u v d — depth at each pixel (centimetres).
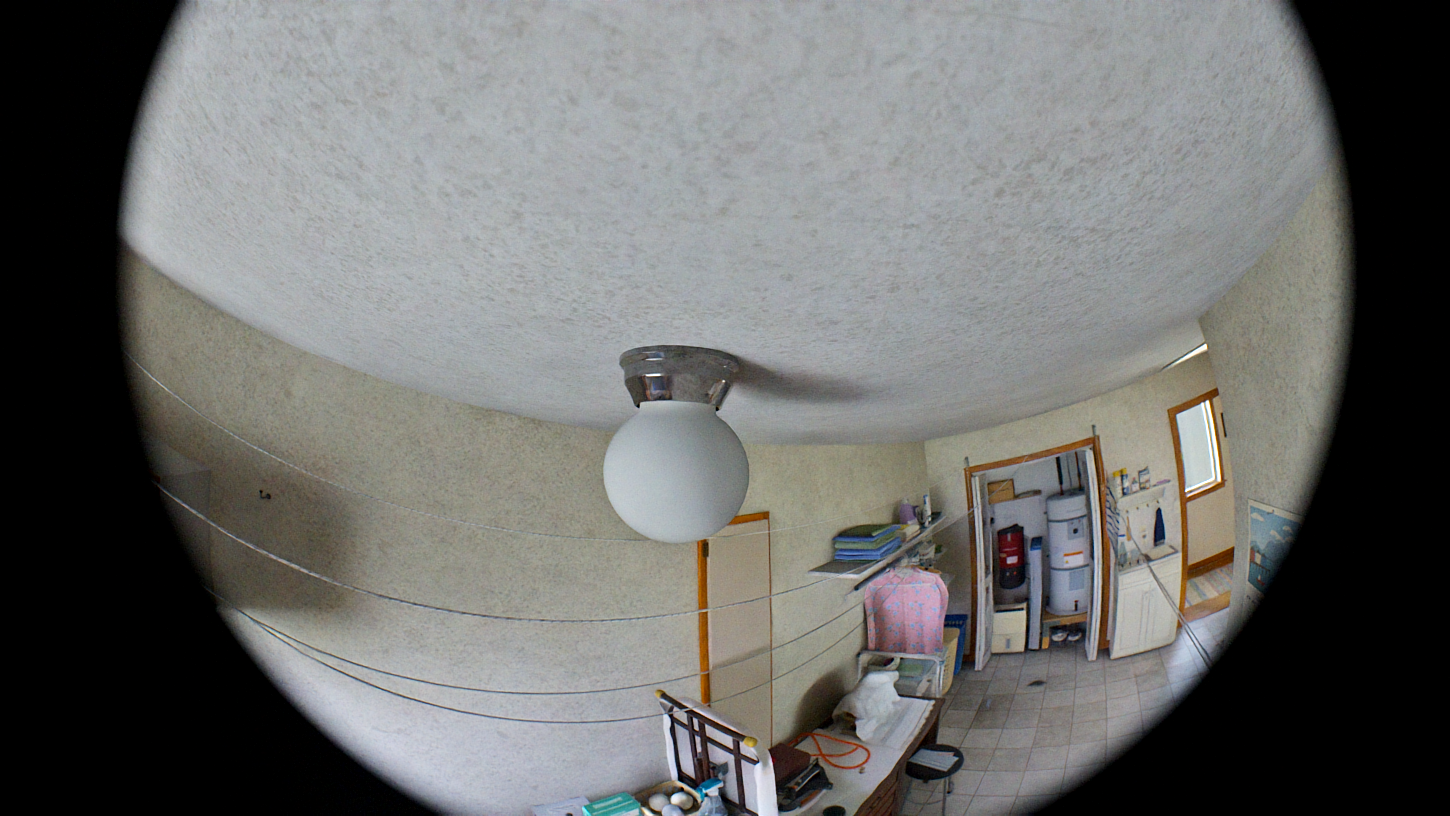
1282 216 13.9
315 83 8.8
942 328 35.2
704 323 31.9
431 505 70.2
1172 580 96.0
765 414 79.9
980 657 179.9
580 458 109.7
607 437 119.9
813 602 153.6
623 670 80.8
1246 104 7.3
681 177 16.7
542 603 78.0
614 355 40.2
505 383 57.8
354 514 52.8
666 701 71.9
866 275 25.0
